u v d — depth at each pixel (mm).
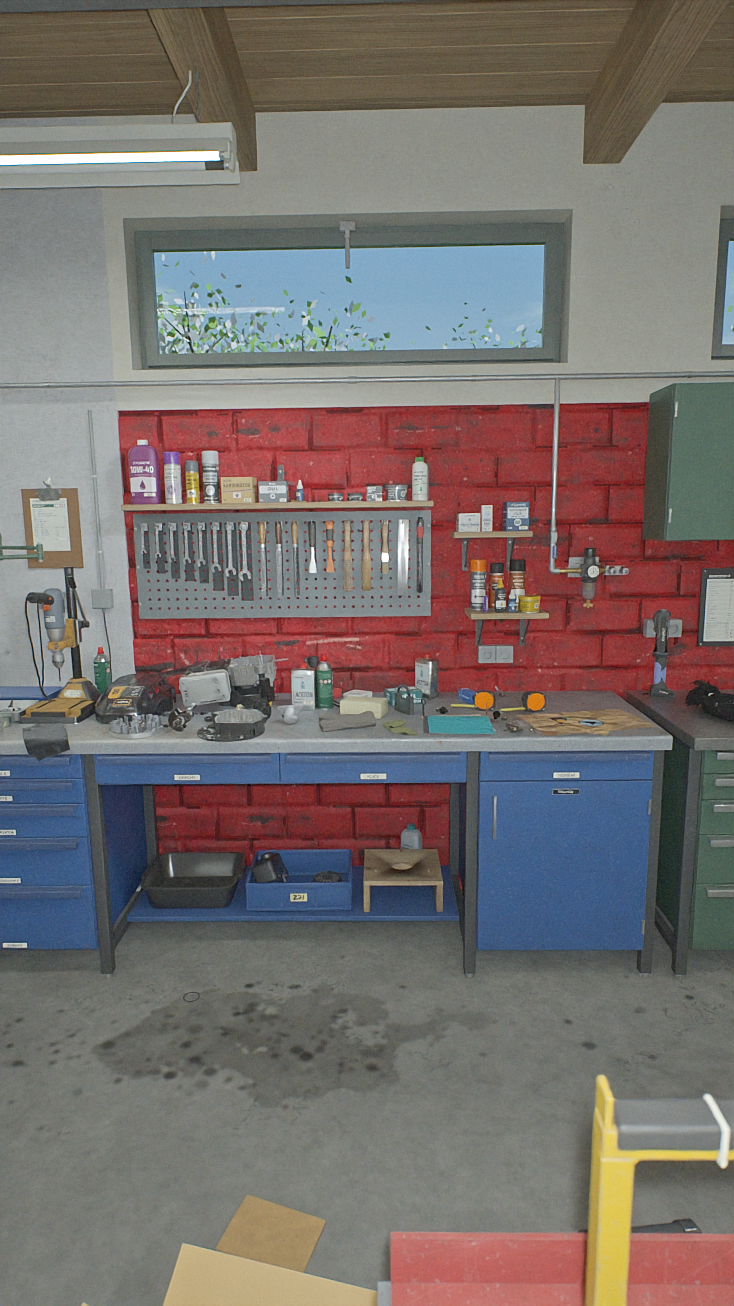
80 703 2885
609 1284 598
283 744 2520
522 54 2478
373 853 3098
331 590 3095
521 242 2956
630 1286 846
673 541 3063
